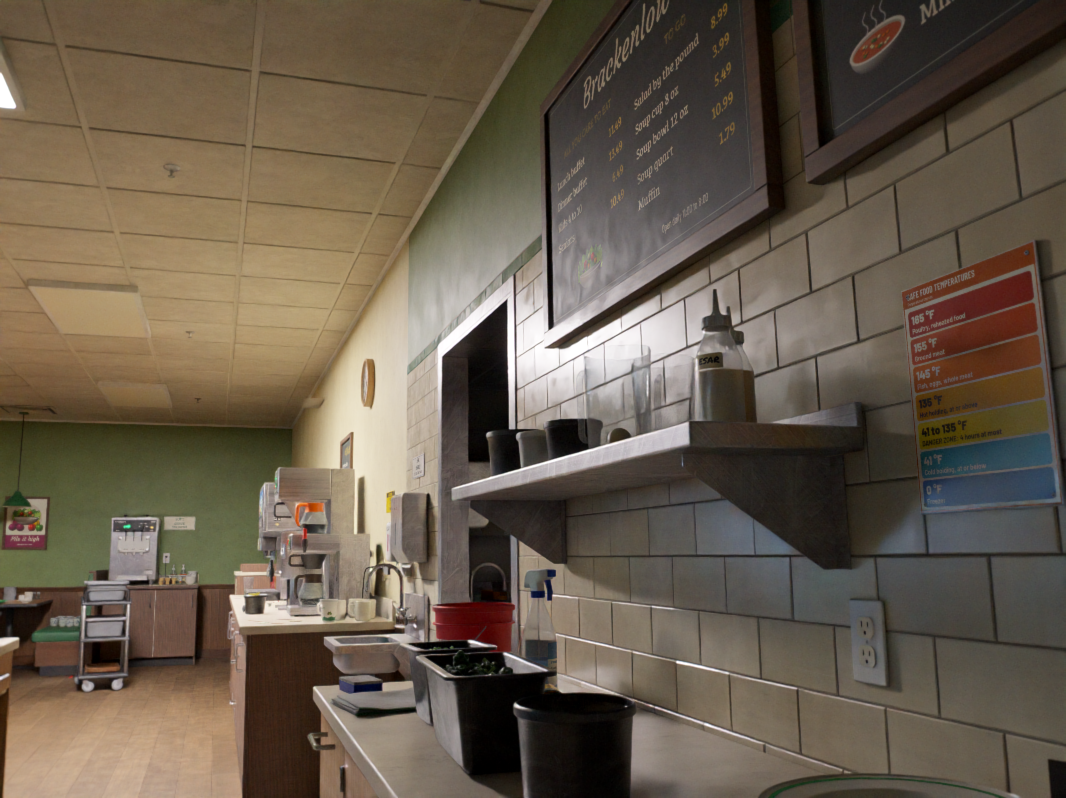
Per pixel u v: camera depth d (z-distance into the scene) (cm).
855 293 132.7
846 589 131.6
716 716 164.1
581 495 223.8
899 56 121.8
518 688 137.8
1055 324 99.8
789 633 144.3
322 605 446.2
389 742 161.1
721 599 164.2
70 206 424.3
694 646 172.6
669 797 122.5
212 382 865.5
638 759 145.2
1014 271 104.7
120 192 409.3
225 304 596.5
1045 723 98.6
